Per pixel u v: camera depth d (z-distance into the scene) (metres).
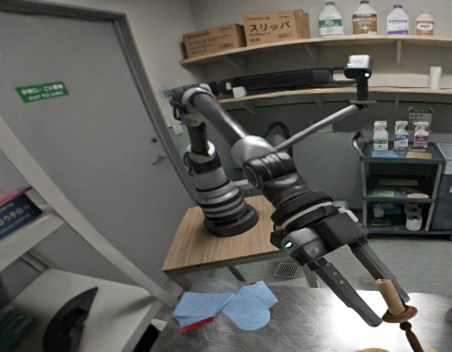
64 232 0.733
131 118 0.959
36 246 0.614
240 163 0.261
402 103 1.461
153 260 1.272
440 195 1.574
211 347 0.461
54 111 0.579
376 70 1.289
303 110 1.547
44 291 0.516
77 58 0.568
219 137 1.647
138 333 0.458
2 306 0.441
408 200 1.592
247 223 0.745
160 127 1.132
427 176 1.845
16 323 0.376
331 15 0.898
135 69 0.835
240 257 0.664
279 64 1.272
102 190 0.902
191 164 0.534
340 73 1.319
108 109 0.813
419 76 1.296
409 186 1.771
